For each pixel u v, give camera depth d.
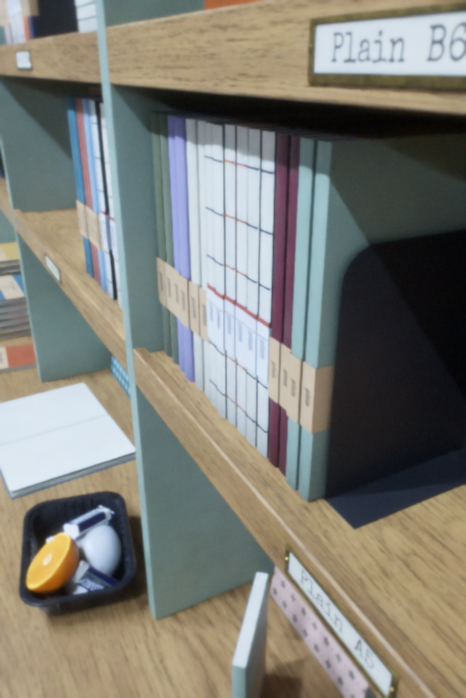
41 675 0.642
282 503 0.354
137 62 0.390
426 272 0.332
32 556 0.754
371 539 0.338
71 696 0.620
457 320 0.360
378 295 0.321
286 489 0.378
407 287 0.329
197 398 0.481
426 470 0.394
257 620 0.533
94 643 0.677
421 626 0.286
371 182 0.294
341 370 0.330
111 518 0.819
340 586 0.298
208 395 0.480
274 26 0.247
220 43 0.289
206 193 0.404
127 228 0.501
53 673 0.644
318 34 0.222
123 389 1.198
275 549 0.354
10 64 0.798
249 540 0.726
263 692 0.624
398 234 0.315
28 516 0.802
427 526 0.348
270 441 0.394
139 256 0.516
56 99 1.037
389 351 0.343
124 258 0.511
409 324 0.342
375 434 0.366
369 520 0.351
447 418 0.394
